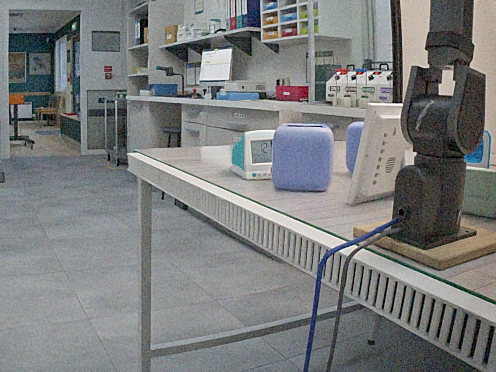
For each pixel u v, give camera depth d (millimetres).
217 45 4489
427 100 455
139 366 1381
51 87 14120
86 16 7031
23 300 2192
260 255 2811
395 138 649
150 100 4347
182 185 910
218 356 1691
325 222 579
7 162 6524
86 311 2099
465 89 408
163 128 4197
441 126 427
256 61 3858
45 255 2842
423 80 479
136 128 4892
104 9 7114
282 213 640
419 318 363
